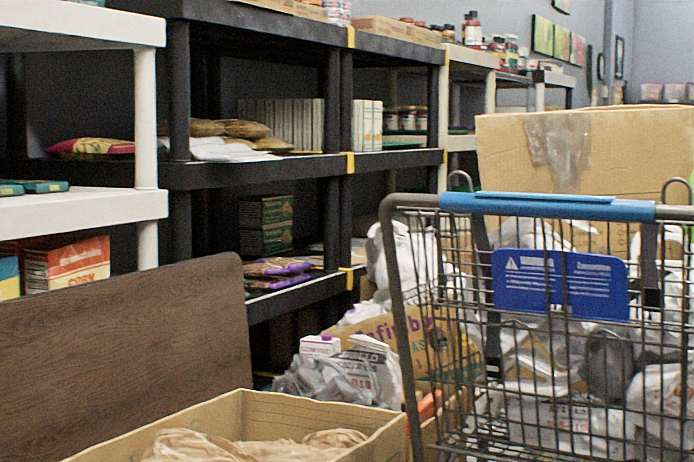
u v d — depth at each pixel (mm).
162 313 2167
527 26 7705
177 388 2207
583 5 9707
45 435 1818
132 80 3115
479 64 4483
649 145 1878
